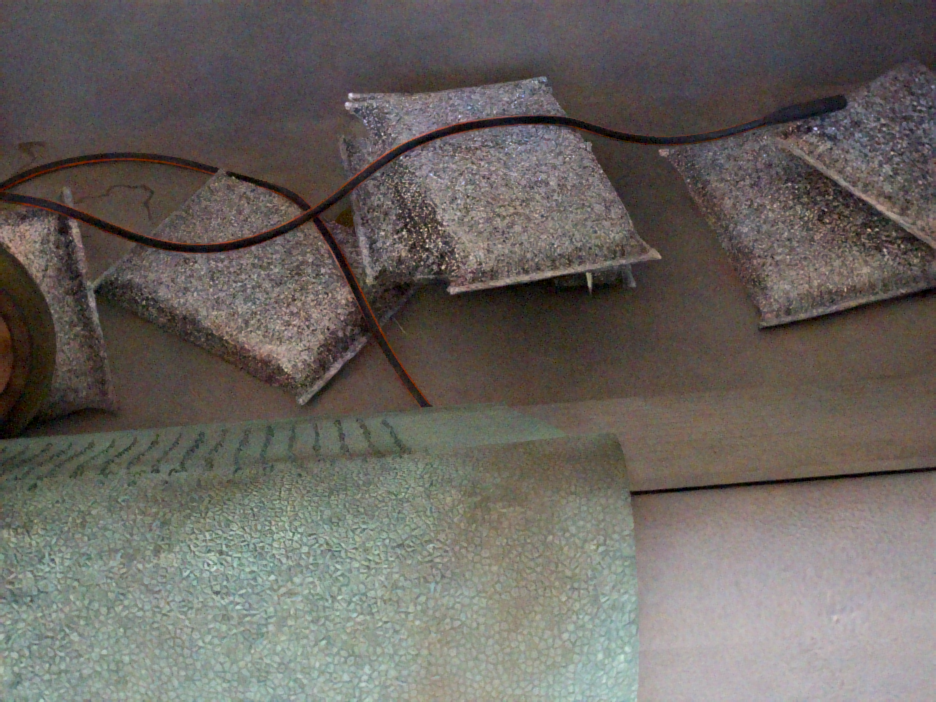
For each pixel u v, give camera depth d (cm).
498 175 96.7
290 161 107.2
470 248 93.6
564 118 99.3
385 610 49.3
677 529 52.0
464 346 98.9
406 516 50.4
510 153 97.9
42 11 102.9
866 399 76.4
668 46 107.9
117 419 96.2
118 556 49.6
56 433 95.7
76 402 95.1
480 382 97.4
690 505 52.5
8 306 86.5
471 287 93.2
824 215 101.7
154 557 49.7
